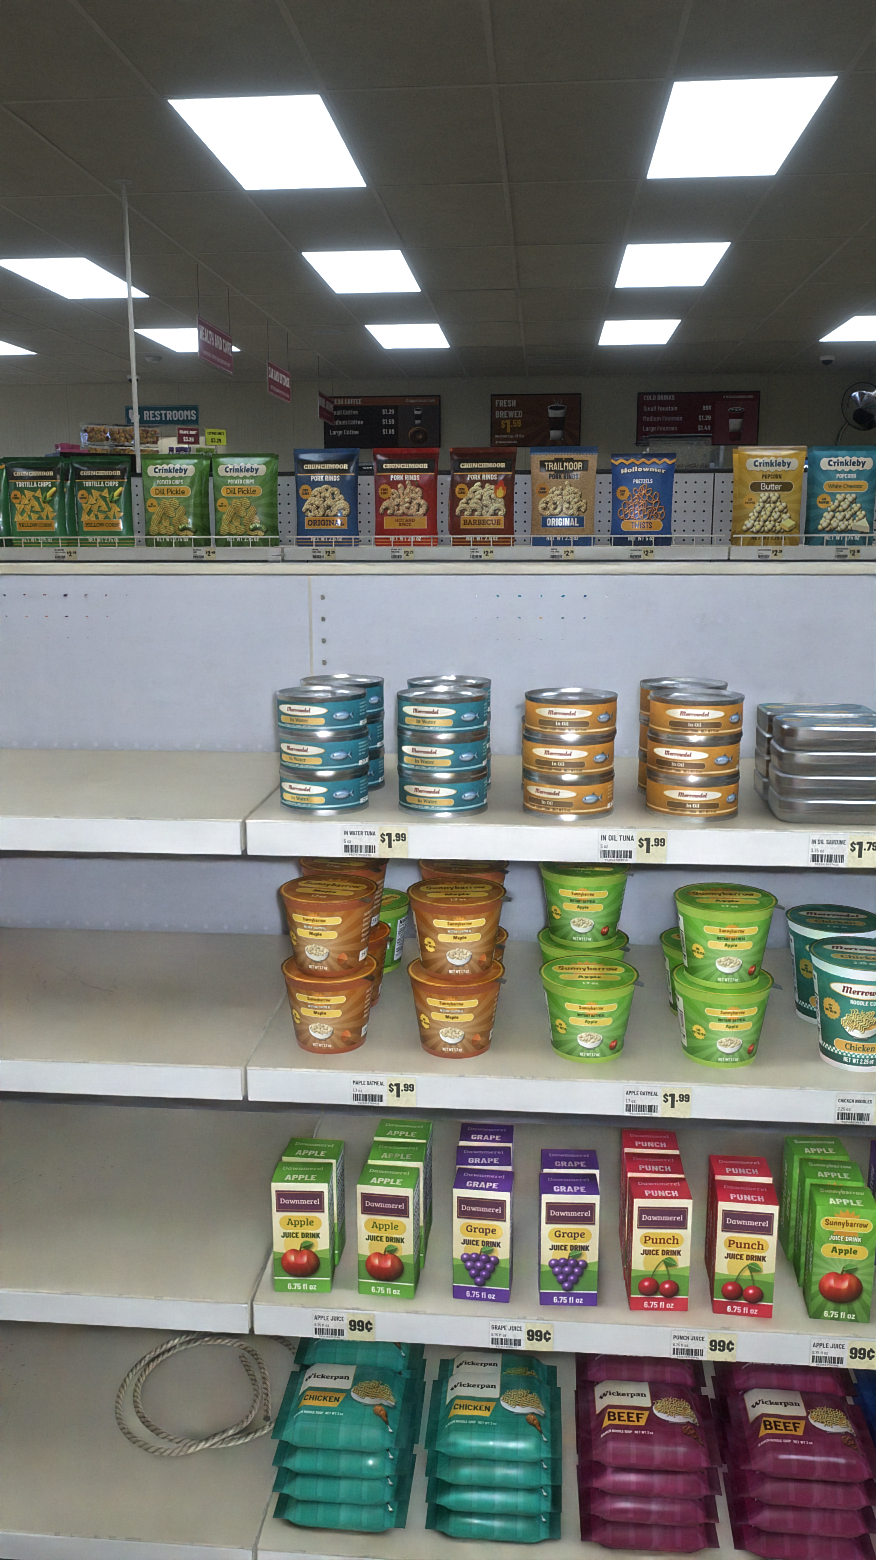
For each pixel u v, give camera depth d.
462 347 10.236
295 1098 1.106
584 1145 1.437
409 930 1.457
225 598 1.394
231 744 1.429
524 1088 1.084
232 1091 1.111
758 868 1.403
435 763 1.084
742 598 1.400
